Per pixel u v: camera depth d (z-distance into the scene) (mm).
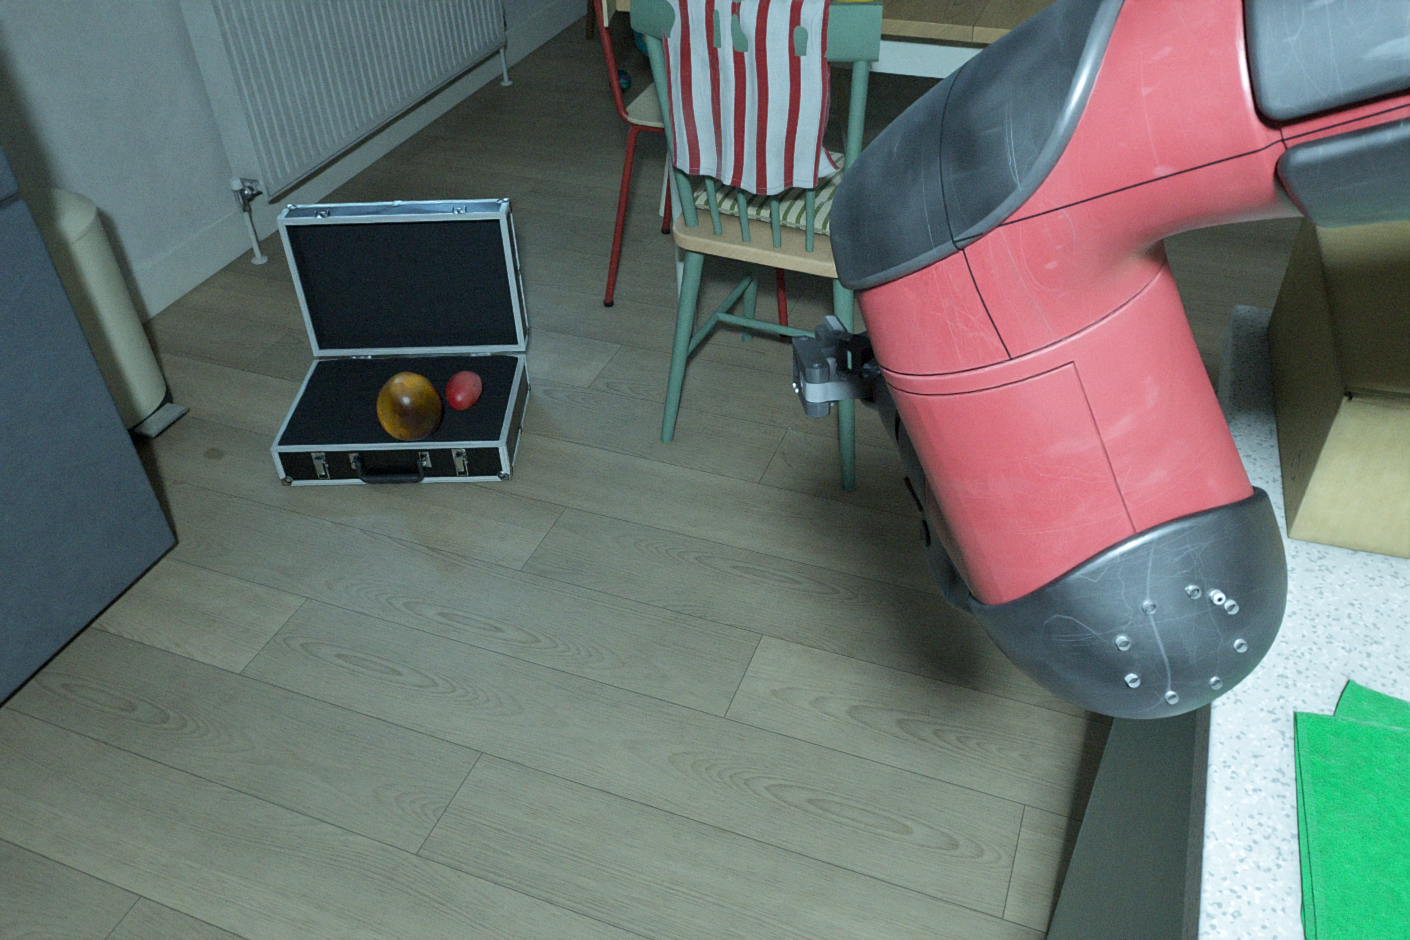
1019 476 310
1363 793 505
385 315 2354
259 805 1609
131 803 1619
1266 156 233
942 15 1888
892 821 1554
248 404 2390
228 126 2716
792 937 1429
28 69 2279
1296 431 669
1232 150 235
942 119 281
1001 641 349
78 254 2067
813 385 540
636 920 1454
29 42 2269
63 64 2350
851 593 1897
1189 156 240
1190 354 311
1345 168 224
